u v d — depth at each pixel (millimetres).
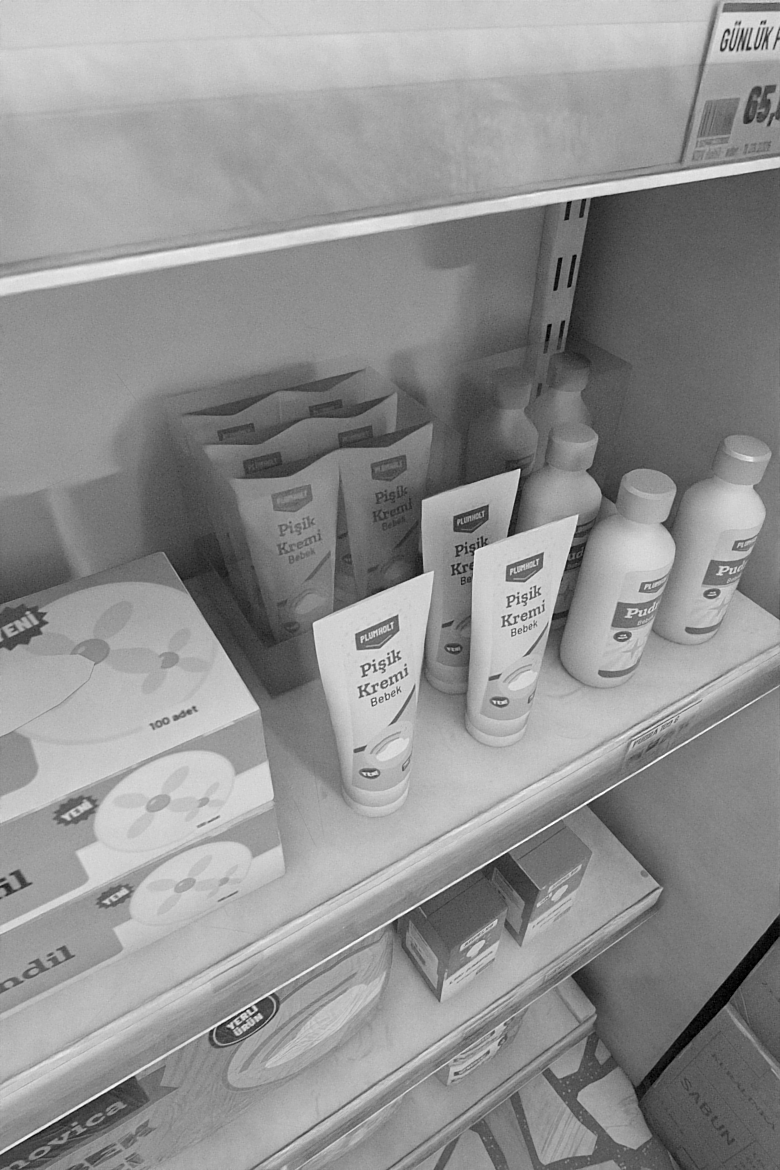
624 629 420
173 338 438
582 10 157
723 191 460
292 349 484
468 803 394
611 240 548
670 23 170
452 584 398
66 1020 312
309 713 439
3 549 458
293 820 386
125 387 440
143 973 327
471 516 383
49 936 294
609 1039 996
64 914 291
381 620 317
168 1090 458
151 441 469
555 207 517
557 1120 948
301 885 359
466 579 399
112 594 332
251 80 132
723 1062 751
